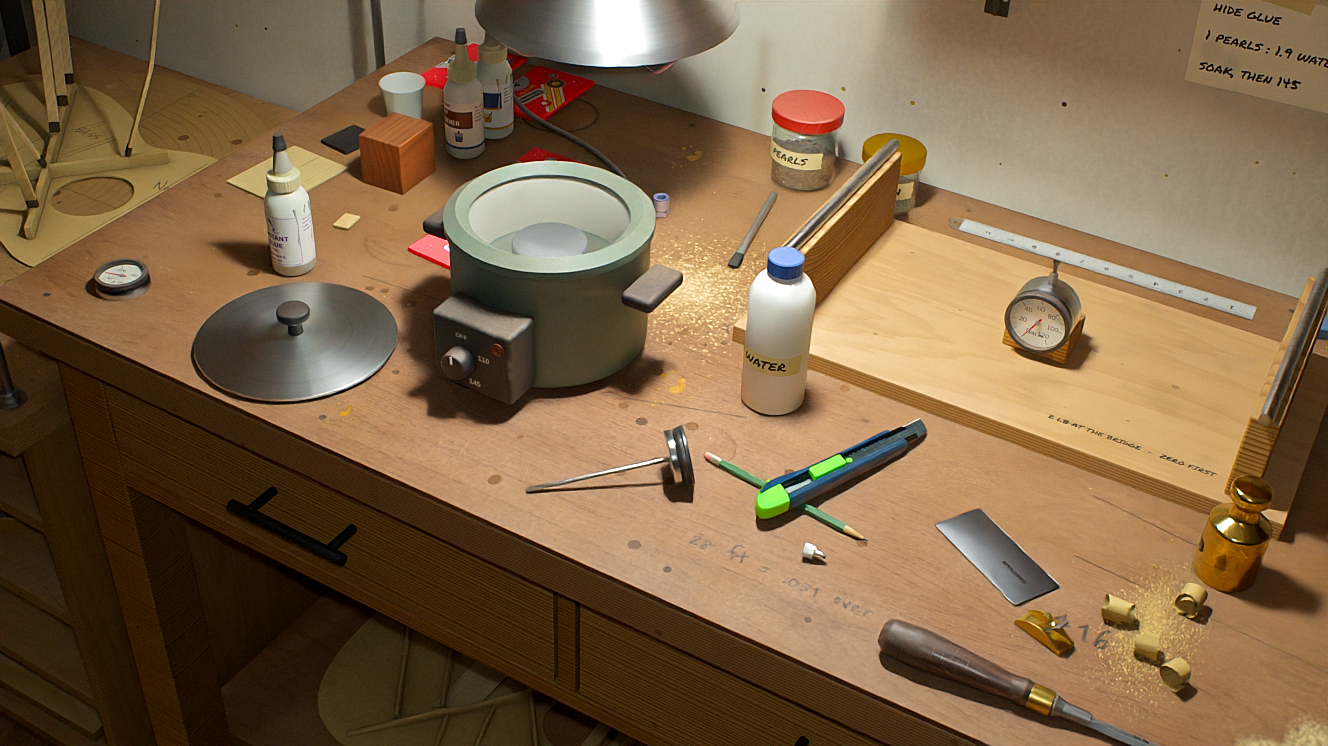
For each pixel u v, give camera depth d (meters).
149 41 2.199
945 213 1.581
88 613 1.721
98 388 1.479
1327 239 1.442
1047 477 1.242
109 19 2.221
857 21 1.585
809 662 1.069
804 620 1.102
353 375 1.306
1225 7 1.378
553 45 1.355
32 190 1.758
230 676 2.016
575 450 1.247
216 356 1.318
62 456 1.600
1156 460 1.237
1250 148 1.436
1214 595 1.137
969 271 1.458
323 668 1.973
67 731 1.980
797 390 1.285
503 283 1.237
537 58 1.836
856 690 1.055
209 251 1.469
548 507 1.190
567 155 1.651
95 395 1.489
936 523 1.192
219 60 2.140
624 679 1.274
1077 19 1.460
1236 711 1.045
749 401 1.295
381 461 1.227
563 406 1.294
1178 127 1.463
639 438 1.263
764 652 1.084
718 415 1.292
